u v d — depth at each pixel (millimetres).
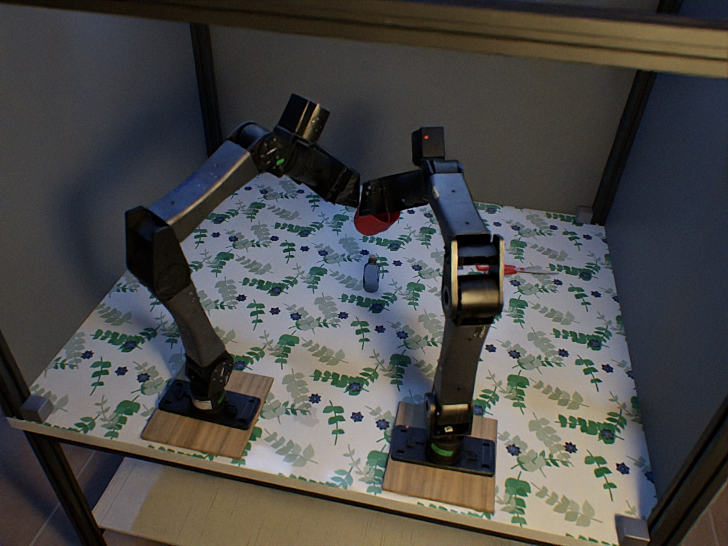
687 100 1233
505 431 1174
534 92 1595
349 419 1183
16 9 1028
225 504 1539
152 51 1476
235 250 1599
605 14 541
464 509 1043
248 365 1284
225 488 1574
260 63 1706
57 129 1178
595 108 1587
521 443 1153
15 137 1072
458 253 861
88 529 1441
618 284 1514
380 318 1413
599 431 1181
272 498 1557
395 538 1485
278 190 1844
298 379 1259
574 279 1552
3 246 1084
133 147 1459
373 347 1338
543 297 1492
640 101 1521
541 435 1169
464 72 1601
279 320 1396
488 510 1034
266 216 1730
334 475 1086
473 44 556
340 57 1647
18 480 1821
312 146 1119
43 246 1191
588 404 1233
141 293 1453
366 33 570
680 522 932
